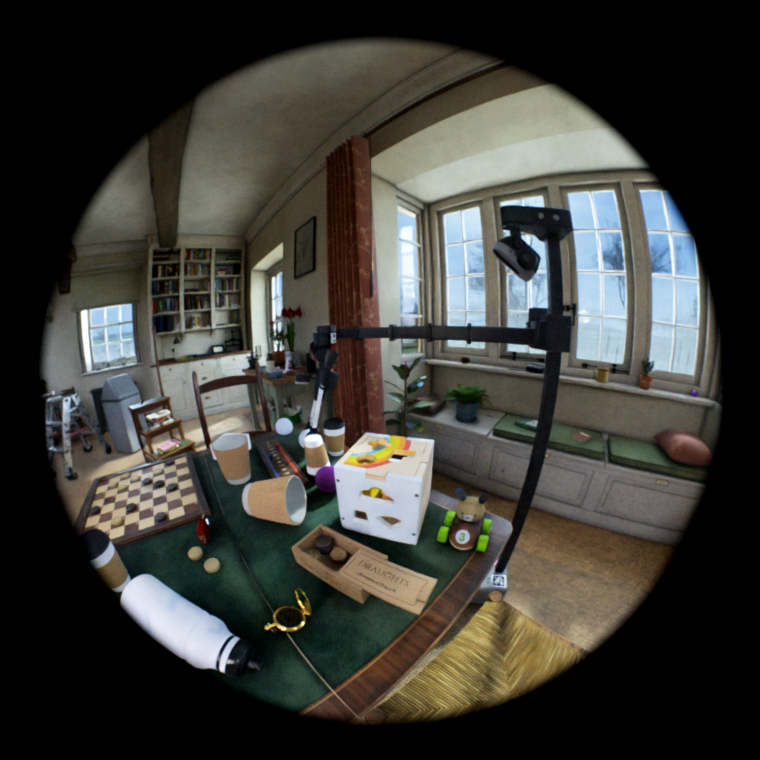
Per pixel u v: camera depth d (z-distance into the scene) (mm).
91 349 1985
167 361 2509
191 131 828
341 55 560
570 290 1291
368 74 713
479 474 1539
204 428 982
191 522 372
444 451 1734
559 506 1131
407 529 376
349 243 1308
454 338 667
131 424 1742
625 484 838
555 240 479
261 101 795
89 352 1928
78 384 1739
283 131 1137
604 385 1146
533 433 1265
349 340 1437
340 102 935
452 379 2106
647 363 935
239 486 530
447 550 359
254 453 708
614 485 887
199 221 2188
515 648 279
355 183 1131
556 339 524
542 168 1066
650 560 567
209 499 460
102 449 1645
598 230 1060
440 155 1159
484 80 584
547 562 837
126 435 1662
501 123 765
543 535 1018
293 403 2560
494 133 860
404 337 715
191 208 1837
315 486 562
